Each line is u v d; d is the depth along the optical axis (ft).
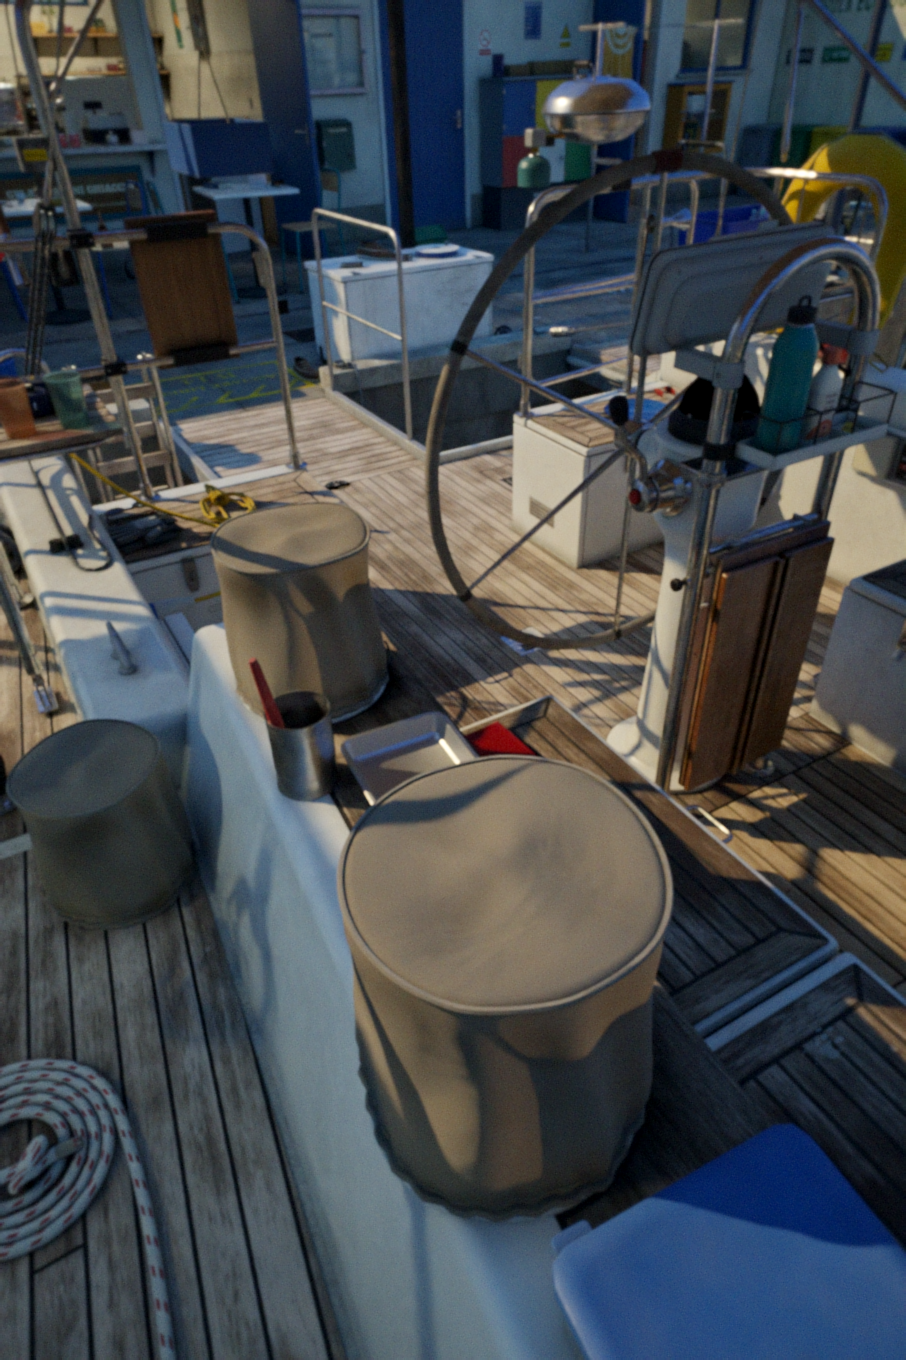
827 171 9.354
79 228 7.128
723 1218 1.775
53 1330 2.663
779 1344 1.606
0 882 4.125
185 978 3.654
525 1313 1.882
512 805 2.000
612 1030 1.779
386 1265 2.387
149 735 3.893
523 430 10.172
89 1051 3.398
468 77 28.904
